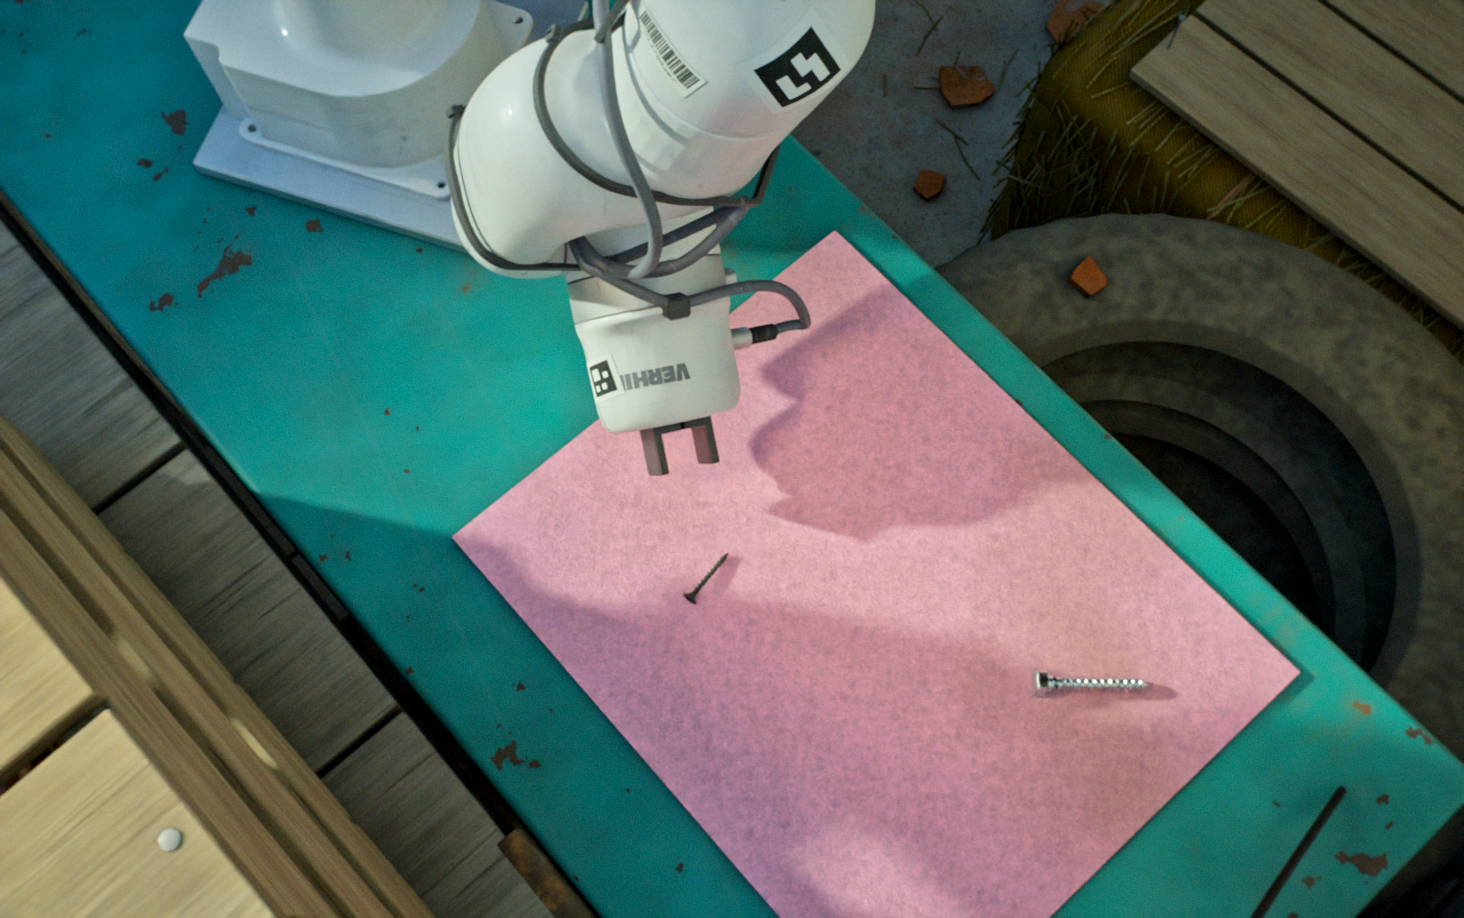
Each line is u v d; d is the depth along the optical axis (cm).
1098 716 72.3
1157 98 133.7
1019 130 150.3
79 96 86.1
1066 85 136.3
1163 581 74.6
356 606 75.2
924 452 77.2
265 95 78.0
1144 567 74.9
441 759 72.3
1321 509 123.5
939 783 71.3
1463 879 119.8
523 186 60.0
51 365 80.0
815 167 83.7
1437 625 106.5
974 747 71.8
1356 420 112.7
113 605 57.1
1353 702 72.7
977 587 74.6
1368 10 135.4
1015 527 75.7
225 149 83.4
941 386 78.5
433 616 74.9
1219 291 116.0
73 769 41.4
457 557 76.0
